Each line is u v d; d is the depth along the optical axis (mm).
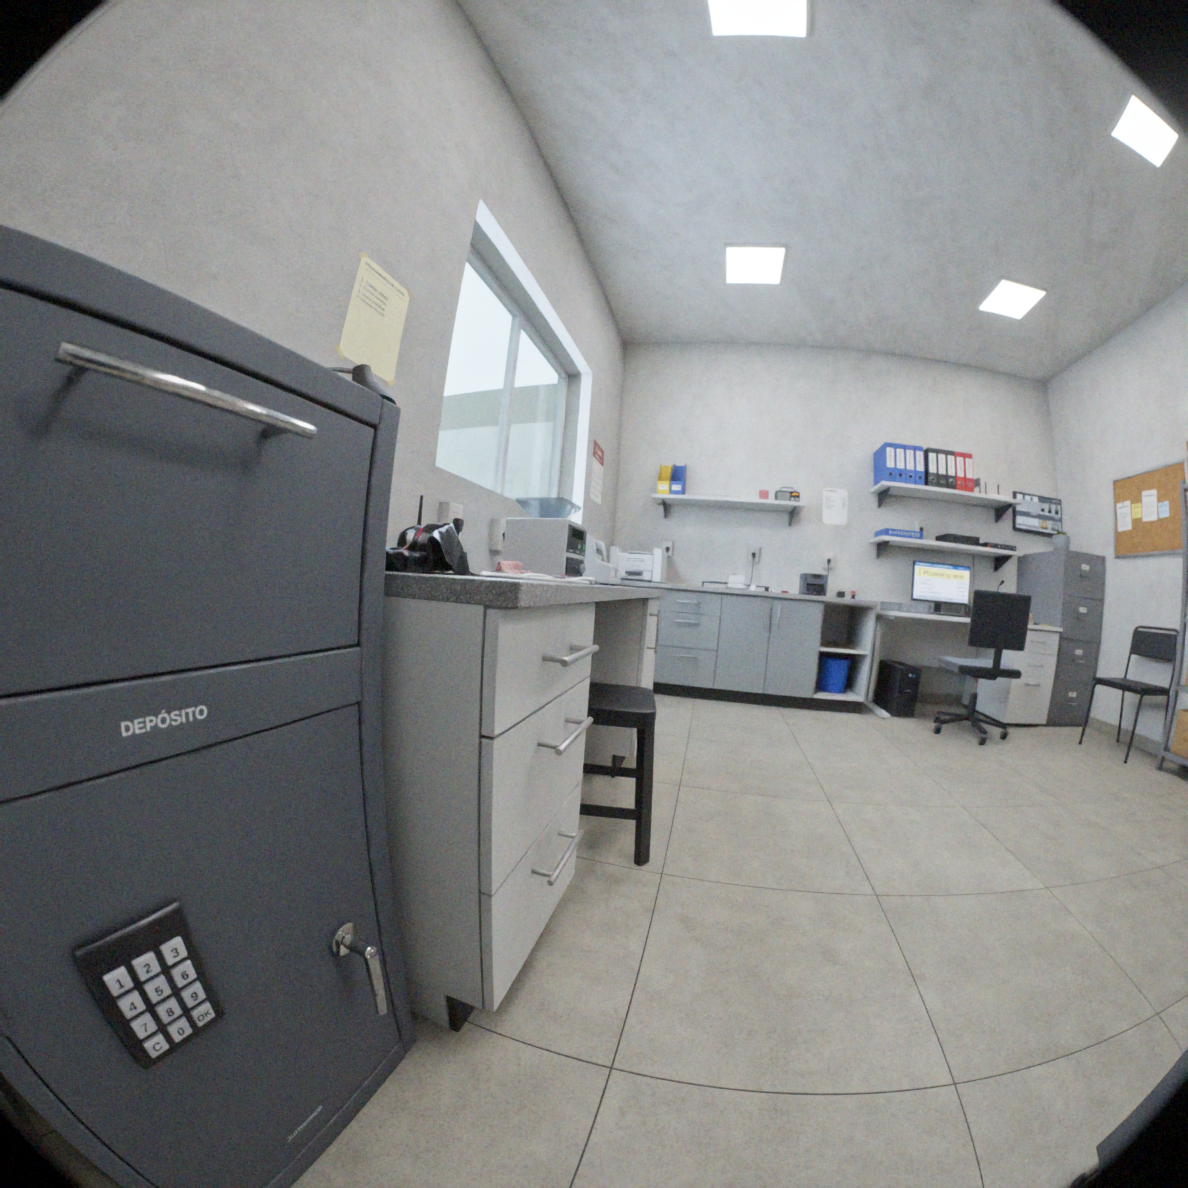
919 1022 482
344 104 605
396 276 980
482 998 520
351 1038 374
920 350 2808
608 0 737
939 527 2965
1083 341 1786
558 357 2582
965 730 2261
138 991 158
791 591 3361
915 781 1587
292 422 279
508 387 2073
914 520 3031
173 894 218
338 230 755
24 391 116
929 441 2949
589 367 2712
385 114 730
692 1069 484
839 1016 549
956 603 2786
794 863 1090
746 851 1169
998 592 1914
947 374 2844
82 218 257
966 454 2620
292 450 326
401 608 520
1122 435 1697
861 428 3125
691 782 1671
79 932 137
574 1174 305
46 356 122
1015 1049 328
